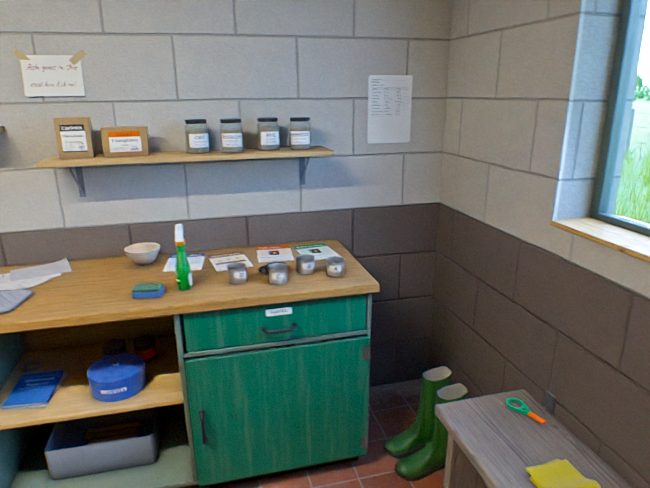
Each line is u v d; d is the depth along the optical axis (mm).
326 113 2091
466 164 2086
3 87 1760
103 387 1687
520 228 1758
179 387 1793
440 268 2406
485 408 1689
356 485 1929
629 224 1459
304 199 2181
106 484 1800
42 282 1754
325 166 2160
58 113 1832
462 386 1959
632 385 1324
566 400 1590
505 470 1408
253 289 1693
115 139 1778
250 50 1939
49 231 1948
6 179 1853
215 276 1815
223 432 1764
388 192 2275
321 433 1877
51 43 1758
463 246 2168
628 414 1345
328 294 1698
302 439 1863
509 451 1484
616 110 1475
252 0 1886
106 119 1880
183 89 1919
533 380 1753
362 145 2175
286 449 1858
